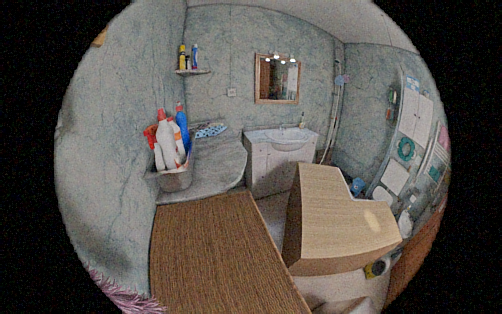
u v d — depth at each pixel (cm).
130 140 25.4
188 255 23.0
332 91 157.1
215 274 19.9
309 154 159.6
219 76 109.3
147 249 20.7
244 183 193.7
